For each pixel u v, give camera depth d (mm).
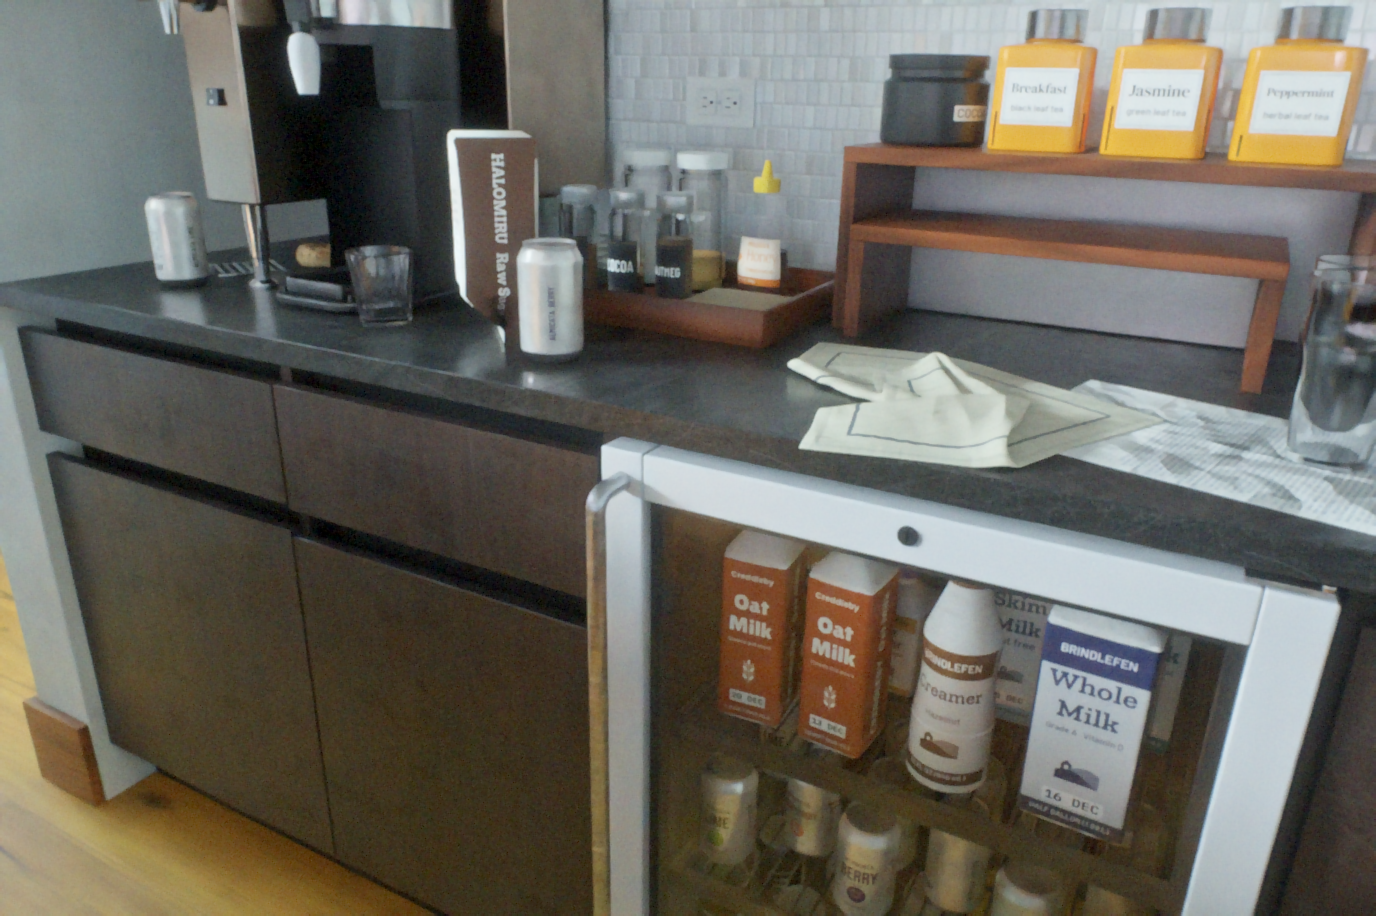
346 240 1385
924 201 1350
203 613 1391
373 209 1408
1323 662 687
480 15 1332
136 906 1459
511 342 1119
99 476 1413
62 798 1671
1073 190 1257
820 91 1407
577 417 937
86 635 1576
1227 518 697
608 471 939
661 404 916
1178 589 719
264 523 1259
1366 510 714
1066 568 754
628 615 982
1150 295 1182
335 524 1278
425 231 1275
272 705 1378
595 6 1479
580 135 1506
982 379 1012
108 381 1330
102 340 1404
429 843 1298
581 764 1111
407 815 1302
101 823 1618
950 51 1309
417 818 1294
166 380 1267
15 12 1327
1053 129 1093
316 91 1179
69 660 1575
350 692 1280
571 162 1499
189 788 1701
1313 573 672
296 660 1317
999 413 843
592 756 990
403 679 1219
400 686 1226
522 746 1150
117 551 1452
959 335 1194
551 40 1405
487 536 1073
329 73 1305
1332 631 678
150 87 1505
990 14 1272
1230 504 721
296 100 1308
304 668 1314
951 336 1189
